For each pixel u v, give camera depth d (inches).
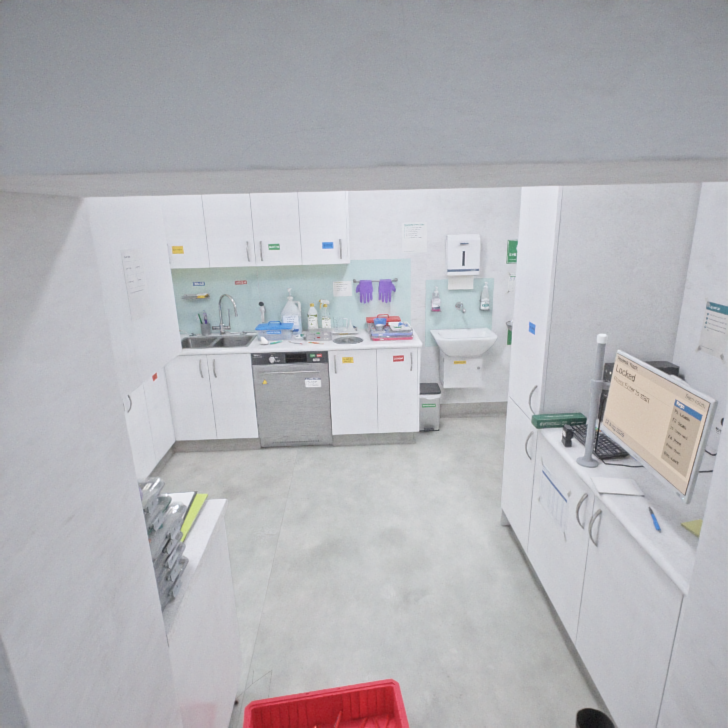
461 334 167.79
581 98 18.21
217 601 63.59
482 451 153.36
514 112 18.27
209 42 17.25
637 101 18.30
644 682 58.78
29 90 17.49
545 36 17.57
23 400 26.91
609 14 17.43
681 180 31.91
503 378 176.75
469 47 17.58
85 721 31.81
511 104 18.18
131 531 39.12
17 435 26.34
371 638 86.26
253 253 147.56
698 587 44.52
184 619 51.60
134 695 38.69
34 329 28.04
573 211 79.21
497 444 157.77
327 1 17.01
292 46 17.38
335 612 92.15
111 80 17.49
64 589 30.04
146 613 41.34
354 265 162.73
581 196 78.57
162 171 18.48
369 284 162.15
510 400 105.88
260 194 142.68
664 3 17.39
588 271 82.19
